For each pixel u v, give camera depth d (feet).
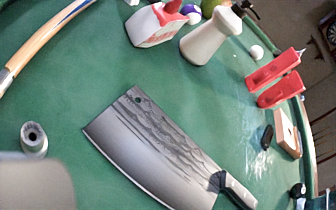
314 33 6.091
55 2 0.809
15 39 0.588
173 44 1.234
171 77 1.062
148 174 0.695
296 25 6.239
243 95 1.508
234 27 0.955
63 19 0.717
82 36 0.828
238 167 1.053
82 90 0.713
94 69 0.791
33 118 0.540
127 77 0.880
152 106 0.867
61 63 0.701
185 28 1.454
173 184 0.728
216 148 1.012
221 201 0.854
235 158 1.073
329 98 6.935
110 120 0.719
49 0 0.788
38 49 0.619
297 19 5.999
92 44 0.844
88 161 0.602
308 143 2.015
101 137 0.667
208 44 1.098
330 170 5.231
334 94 6.660
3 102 0.477
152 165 0.723
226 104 1.275
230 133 1.152
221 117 1.169
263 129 1.481
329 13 4.499
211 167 0.880
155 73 1.002
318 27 5.757
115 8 1.073
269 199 1.113
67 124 0.616
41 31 0.615
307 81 8.279
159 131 0.821
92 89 0.743
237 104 1.373
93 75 0.775
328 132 6.293
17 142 0.465
